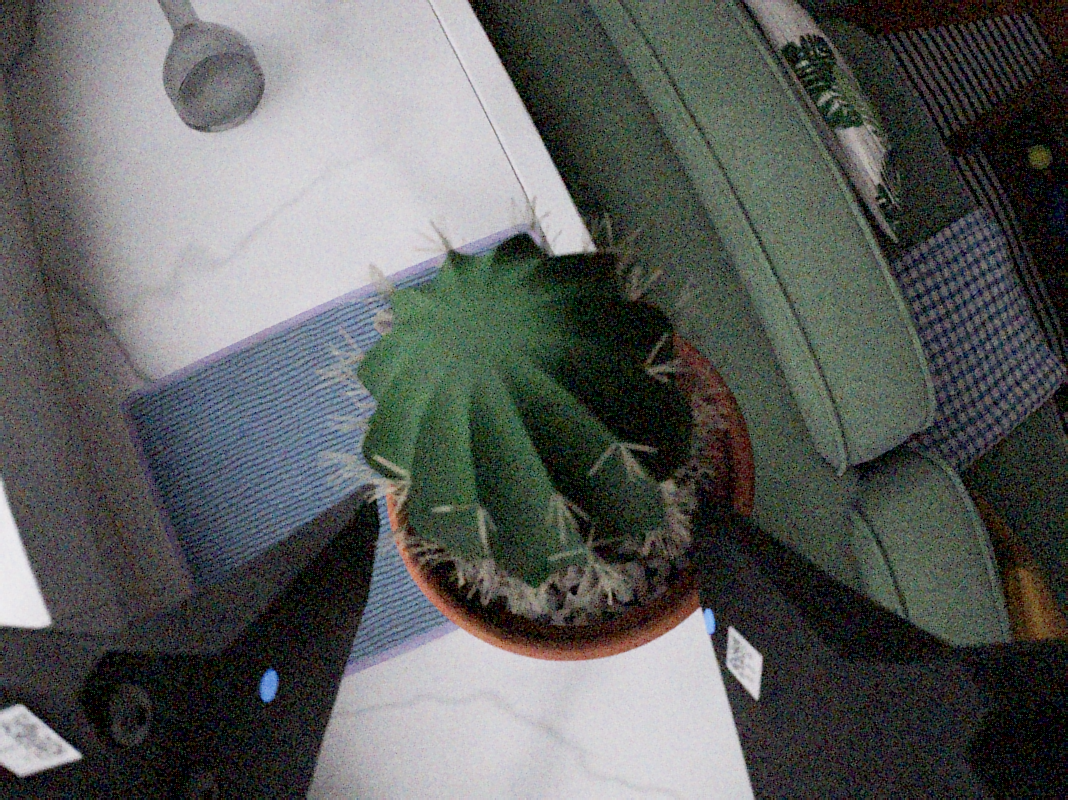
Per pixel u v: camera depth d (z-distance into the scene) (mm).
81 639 56
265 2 435
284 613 85
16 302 332
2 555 258
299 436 403
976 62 1580
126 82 414
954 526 496
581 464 84
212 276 409
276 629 83
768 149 511
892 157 614
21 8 408
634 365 84
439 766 393
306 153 426
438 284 83
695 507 103
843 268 504
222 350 402
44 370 355
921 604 492
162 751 57
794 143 512
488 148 443
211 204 414
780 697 84
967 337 930
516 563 103
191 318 404
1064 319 1371
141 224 406
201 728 64
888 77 999
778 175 510
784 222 508
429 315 80
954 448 885
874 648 71
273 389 404
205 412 396
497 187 441
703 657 424
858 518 518
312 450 403
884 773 58
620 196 537
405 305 86
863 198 576
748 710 94
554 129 541
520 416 76
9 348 309
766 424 530
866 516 521
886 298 503
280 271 416
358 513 111
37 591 259
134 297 400
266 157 422
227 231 414
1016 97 1226
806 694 77
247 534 392
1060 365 947
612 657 416
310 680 93
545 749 403
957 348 925
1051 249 1374
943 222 964
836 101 573
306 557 94
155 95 416
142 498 387
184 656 62
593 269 93
